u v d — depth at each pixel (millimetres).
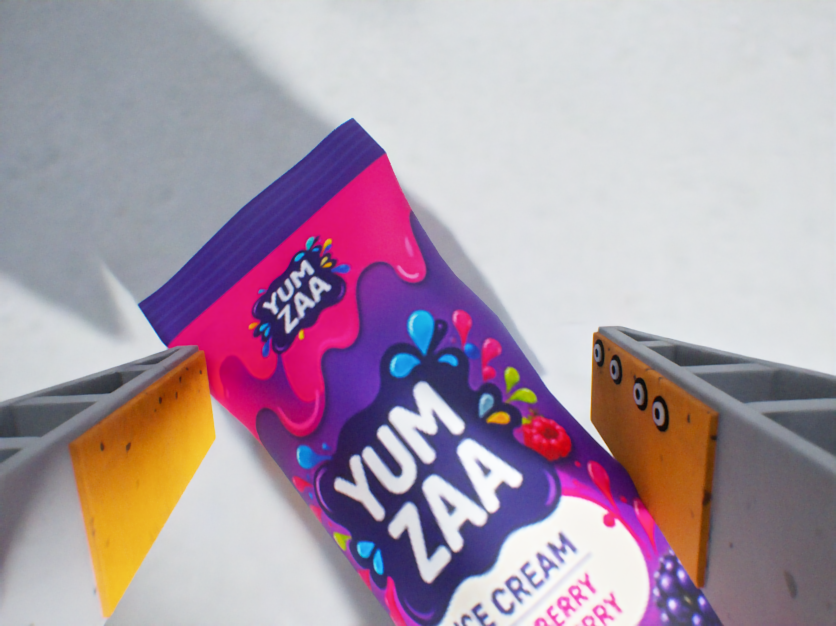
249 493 123
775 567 58
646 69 149
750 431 61
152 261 144
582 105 147
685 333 125
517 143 145
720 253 130
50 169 157
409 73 156
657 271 130
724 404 67
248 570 118
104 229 149
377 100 154
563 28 156
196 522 122
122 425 77
